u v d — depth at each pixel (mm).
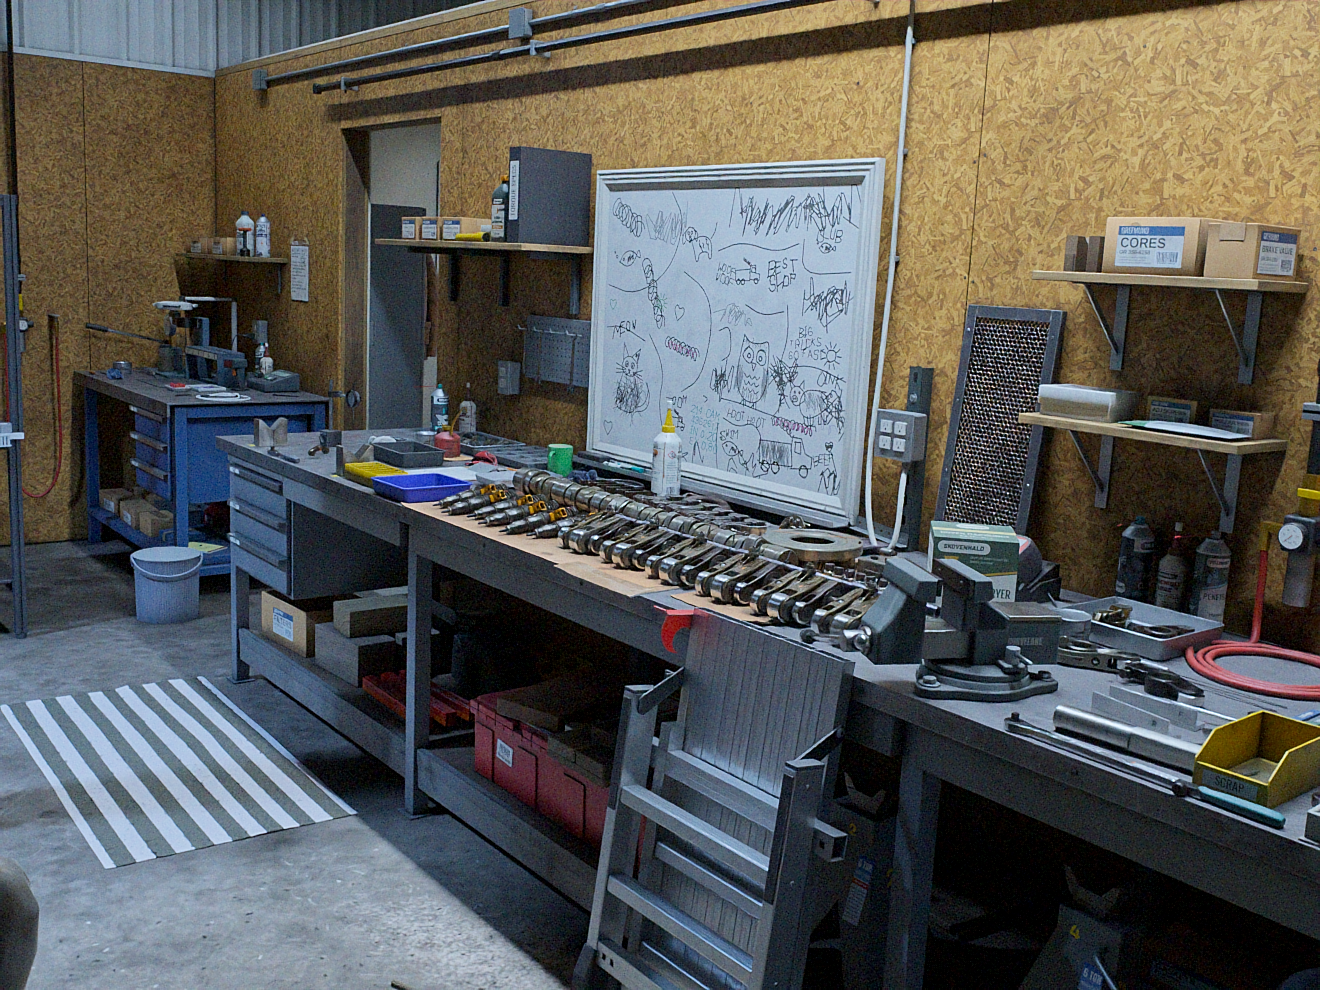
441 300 5097
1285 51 2457
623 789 2467
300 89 6010
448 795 3523
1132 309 2748
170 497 5663
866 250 3251
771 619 2534
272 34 7031
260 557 4437
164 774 3882
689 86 3830
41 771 3864
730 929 2371
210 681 4738
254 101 6454
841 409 3371
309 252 6056
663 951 2483
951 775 2079
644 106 4005
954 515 3085
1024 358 2942
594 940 2505
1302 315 2468
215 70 6845
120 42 6558
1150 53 2675
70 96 6453
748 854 2209
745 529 3264
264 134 6383
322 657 4317
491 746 3427
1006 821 3104
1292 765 1744
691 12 3800
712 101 3755
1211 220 2444
